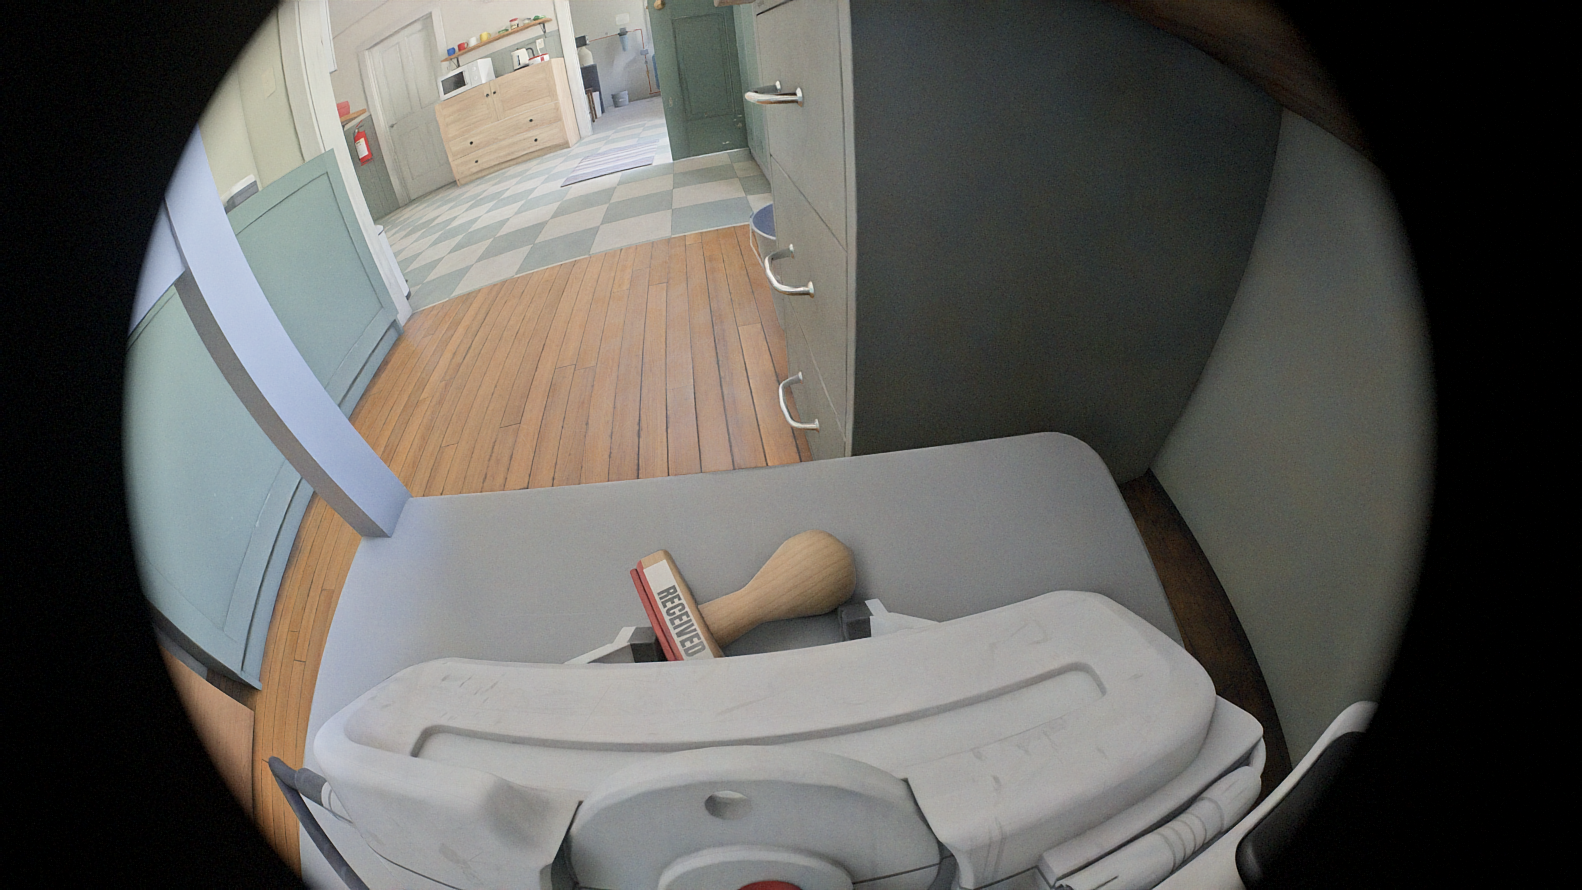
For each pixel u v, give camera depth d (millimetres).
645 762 56
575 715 85
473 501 230
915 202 322
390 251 1463
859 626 147
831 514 212
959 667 91
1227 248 383
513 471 864
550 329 1224
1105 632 87
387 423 1021
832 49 265
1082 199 332
